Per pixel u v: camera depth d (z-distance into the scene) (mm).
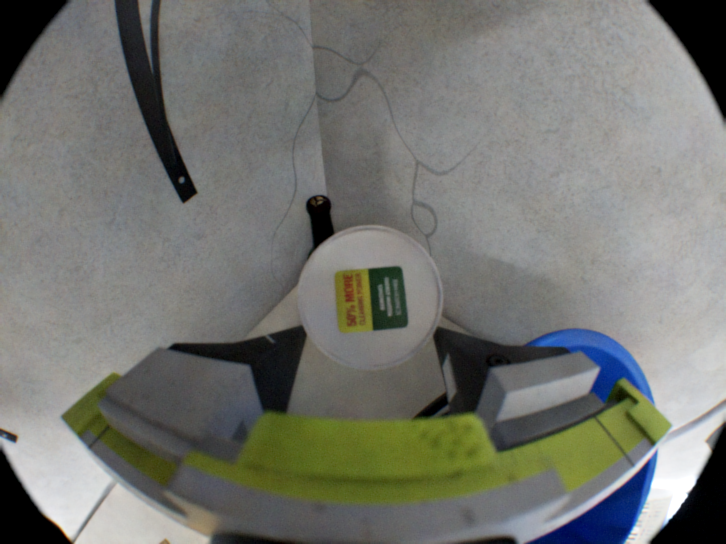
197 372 53
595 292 214
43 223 81
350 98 270
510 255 285
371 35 186
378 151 310
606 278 192
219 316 367
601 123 110
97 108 87
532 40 102
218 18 121
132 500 176
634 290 163
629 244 148
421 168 289
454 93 193
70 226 113
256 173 297
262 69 207
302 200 404
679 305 104
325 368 390
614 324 207
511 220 252
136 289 214
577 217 187
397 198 351
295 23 187
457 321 459
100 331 177
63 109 55
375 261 115
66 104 55
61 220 101
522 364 55
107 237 159
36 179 59
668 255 106
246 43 167
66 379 127
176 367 53
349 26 186
